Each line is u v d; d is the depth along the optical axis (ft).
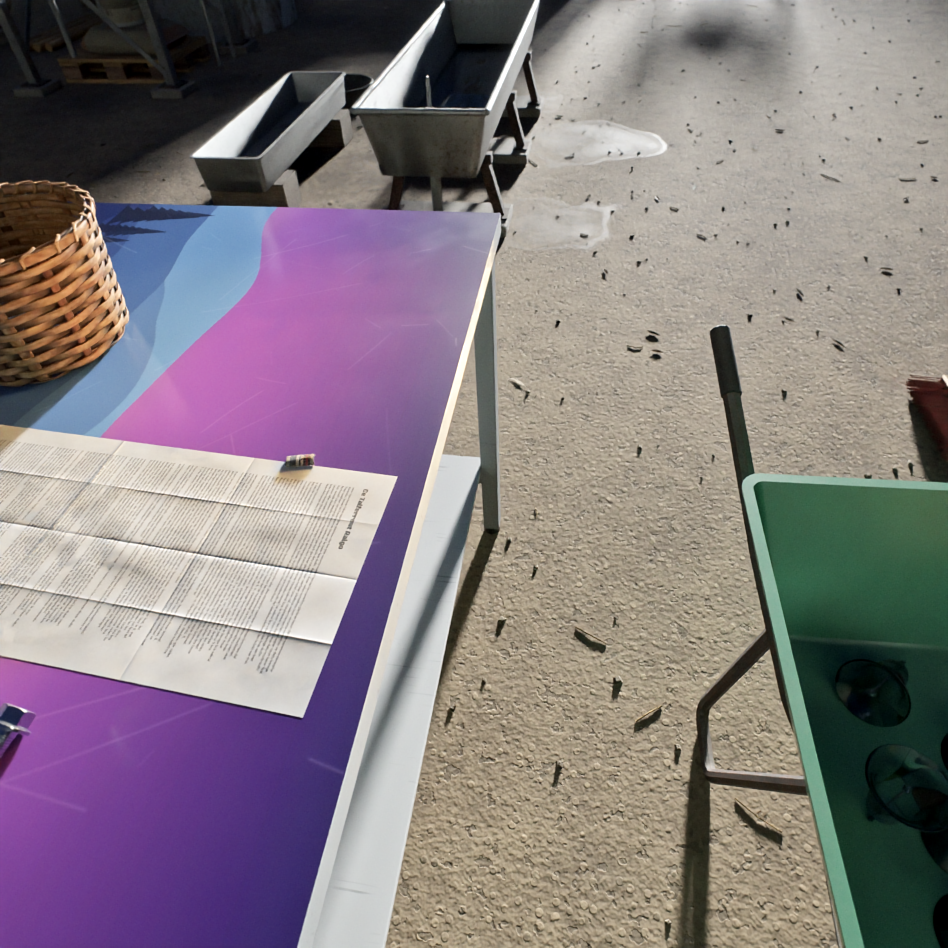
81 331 2.606
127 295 3.121
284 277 3.176
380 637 1.796
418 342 2.753
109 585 1.949
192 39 15.302
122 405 2.542
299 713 1.652
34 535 2.097
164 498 2.188
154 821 1.487
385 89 8.263
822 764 2.875
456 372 2.610
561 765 4.043
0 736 1.572
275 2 17.198
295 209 3.702
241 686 1.709
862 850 2.638
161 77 14.450
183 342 2.826
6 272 2.283
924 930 2.450
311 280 3.145
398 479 2.208
